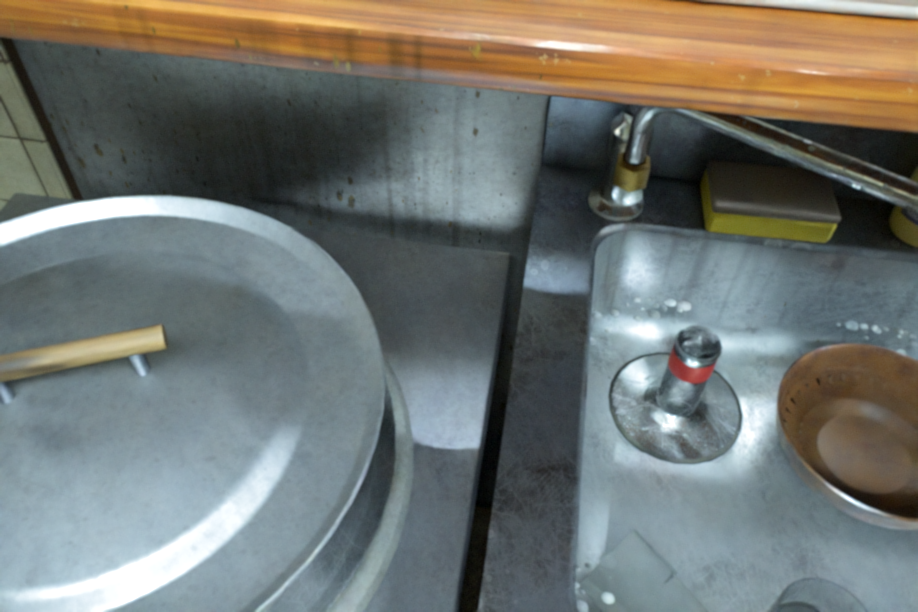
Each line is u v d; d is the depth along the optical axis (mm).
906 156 726
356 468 612
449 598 651
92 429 605
